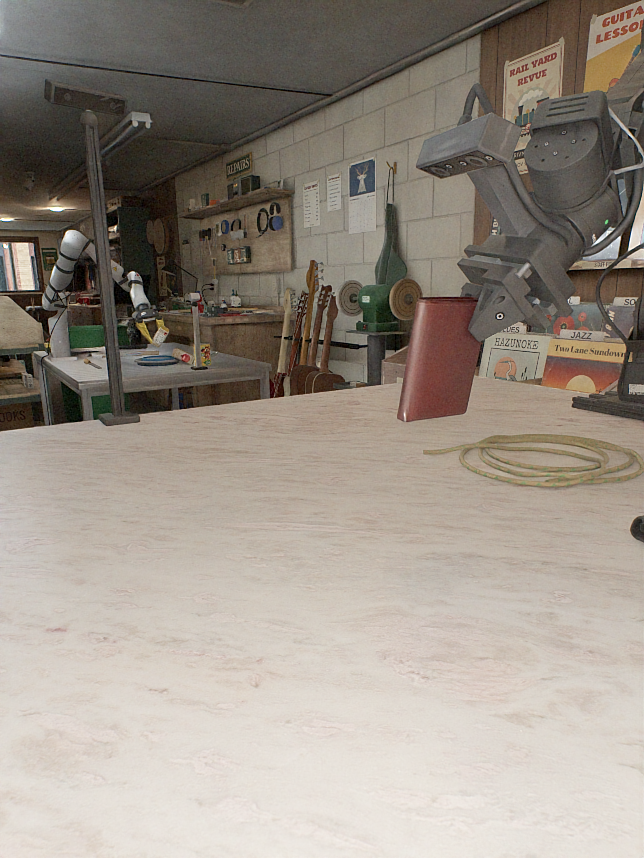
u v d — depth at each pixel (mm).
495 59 2656
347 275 3828
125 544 570
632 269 2271
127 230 6843
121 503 679
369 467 794
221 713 343
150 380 2598
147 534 592
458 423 1031
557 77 2418
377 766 303
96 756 313
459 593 469
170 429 1027
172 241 6444
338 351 4040
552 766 301
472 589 475
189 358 2897
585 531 580
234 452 878
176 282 6516
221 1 2343
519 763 303
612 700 347
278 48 2850
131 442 945
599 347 1950
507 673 373
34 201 7662
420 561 524
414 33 2708
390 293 2921
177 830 269
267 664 386
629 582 481
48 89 925
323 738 322
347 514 634
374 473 769
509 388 1356
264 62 3026
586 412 1097
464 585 481
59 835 268
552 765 301
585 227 528
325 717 338
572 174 483
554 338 2103
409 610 446
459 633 416
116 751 316
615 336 2210
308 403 1228
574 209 511
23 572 518
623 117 541
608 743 315
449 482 729
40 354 3493
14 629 431
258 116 3993
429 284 3208
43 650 405
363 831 267
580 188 495
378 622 431
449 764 303
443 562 522
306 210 4124
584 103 488
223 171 5145
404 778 295
